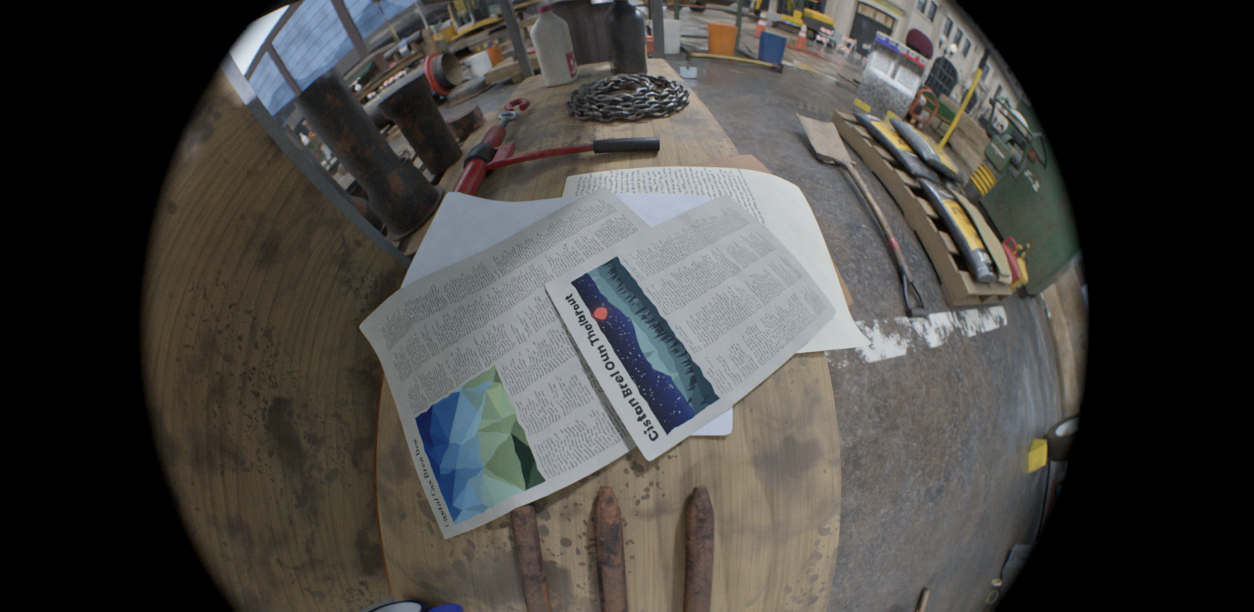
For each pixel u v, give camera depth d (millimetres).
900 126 529
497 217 346
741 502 191
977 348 368
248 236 114
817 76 1455
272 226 161
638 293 274
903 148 545
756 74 1283
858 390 456
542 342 269
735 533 180
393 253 491
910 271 541
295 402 216
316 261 273
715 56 1368
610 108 419
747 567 162
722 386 228
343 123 292
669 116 434
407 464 234
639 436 216
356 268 377
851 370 477
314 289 274
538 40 443
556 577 179
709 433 217
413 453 238
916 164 506
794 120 926
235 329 106
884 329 495
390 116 495
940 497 257
